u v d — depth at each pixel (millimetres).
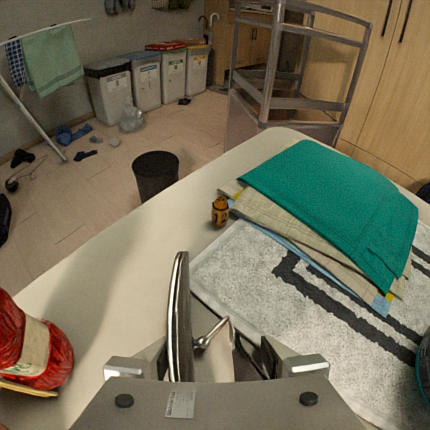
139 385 70
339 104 893
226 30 2126
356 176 246
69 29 1013
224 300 165
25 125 1525
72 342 139
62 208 1204
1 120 1338
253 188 228
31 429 93
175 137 1720
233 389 70
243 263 186
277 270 183
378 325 149
